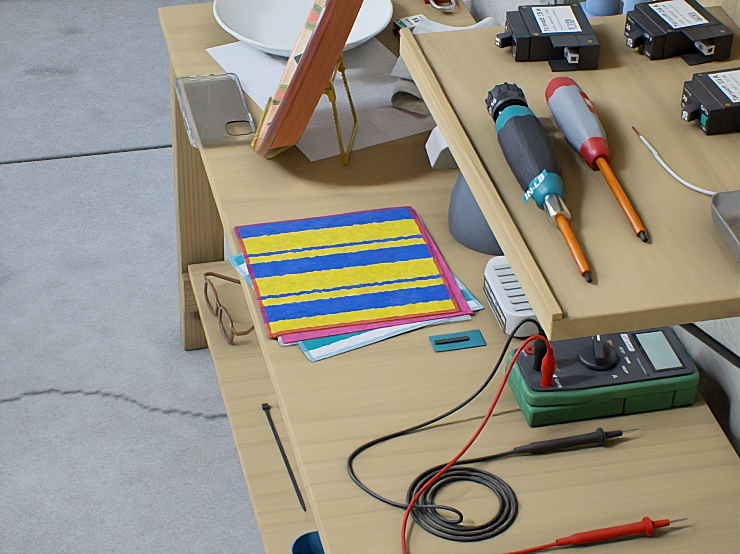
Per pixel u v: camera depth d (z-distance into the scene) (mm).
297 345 1817
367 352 1811
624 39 1581
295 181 2061
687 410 1751
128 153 3127
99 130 3186
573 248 1304
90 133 3177
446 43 1567
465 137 1430
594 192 1382
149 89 3306
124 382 2625
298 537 2007
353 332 1831
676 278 1293
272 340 1822
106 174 3071
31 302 2774
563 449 1700
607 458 1691
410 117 2182
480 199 1388
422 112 2183
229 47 2310
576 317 1253
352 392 1759
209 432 2541
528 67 1536
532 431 1719
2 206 2985
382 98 2216
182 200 2530
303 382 1770
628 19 1572
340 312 1852
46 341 2697
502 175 1398
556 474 1671
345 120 2172
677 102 1495
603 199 1374
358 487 1650
